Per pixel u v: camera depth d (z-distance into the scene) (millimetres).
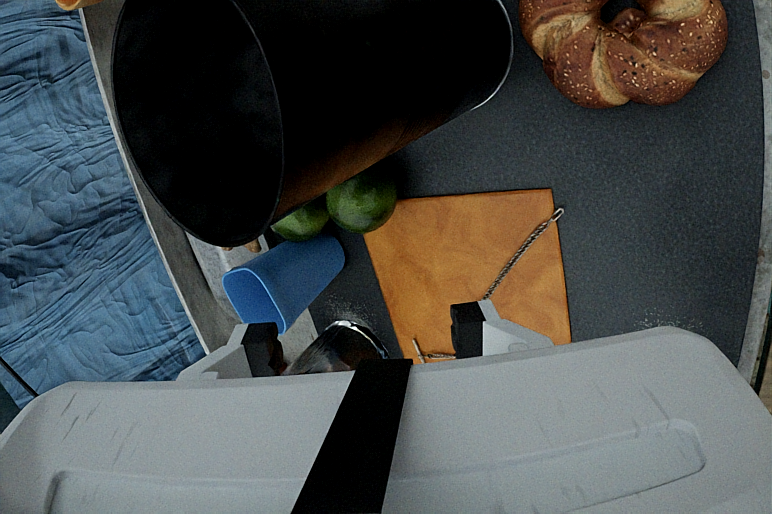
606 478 77
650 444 82
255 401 107
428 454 88
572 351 113
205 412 104
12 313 601
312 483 70
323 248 406
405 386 104
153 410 105
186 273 583
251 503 81
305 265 385
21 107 588
